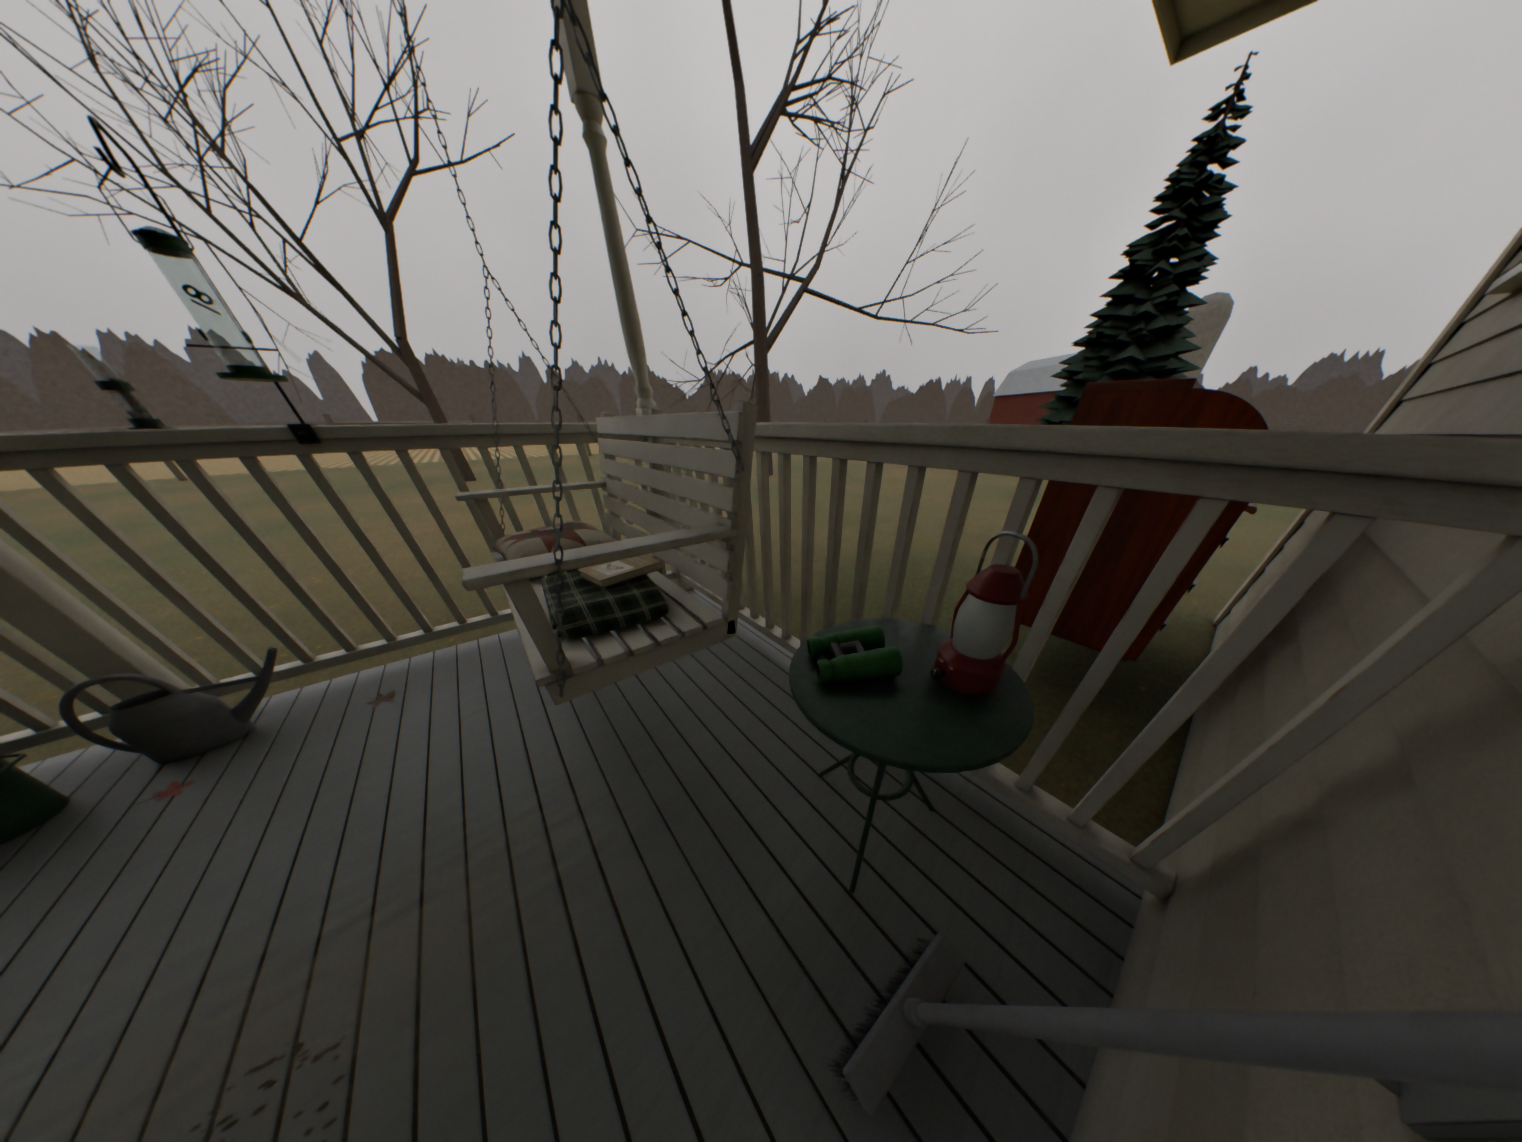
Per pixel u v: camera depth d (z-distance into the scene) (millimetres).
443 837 879
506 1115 520
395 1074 551
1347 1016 154
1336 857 408
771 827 913
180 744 1048
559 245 448
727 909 756
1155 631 1088
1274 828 537
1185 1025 208
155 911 726
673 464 974
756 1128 516
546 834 891
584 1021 609
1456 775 342
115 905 733
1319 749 550
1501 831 283
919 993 564
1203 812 600
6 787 835
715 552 898
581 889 786
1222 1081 369
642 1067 565
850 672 571
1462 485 331
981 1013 383
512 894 774
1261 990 389
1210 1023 197
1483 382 780
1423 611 385
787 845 874
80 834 860
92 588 956
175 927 705
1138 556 1050
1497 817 291
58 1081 524
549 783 1017
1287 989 367
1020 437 578
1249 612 477
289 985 636
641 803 967
